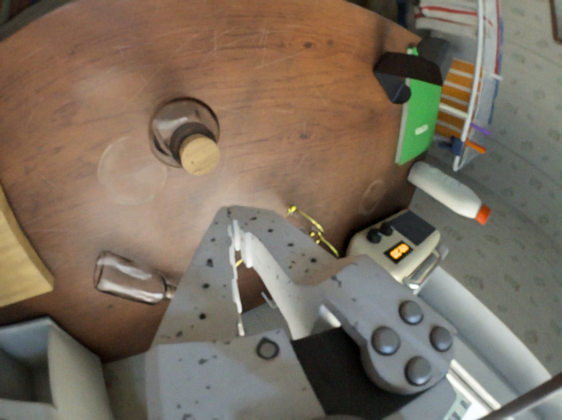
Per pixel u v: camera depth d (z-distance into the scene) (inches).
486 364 11.69
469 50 16.66
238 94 6.67
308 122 8.81
